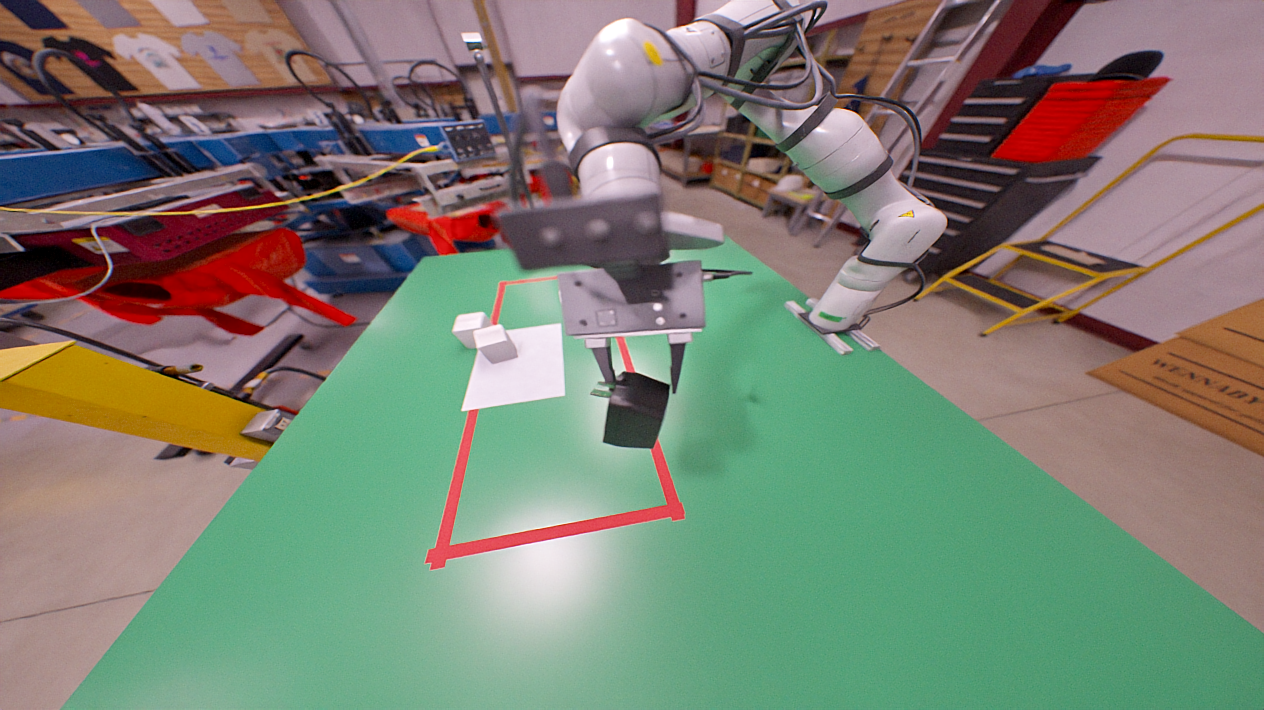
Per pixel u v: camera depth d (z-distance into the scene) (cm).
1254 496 105.2
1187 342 123.1
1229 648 30.2
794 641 32.2
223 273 120.2
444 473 49.1
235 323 157.9
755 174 382.8
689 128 24.1
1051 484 43.1
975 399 142.7
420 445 53.4
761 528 40.6
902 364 162.6
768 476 46.0
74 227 87.3
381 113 148.9
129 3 425.4
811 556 37.9
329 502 46.3
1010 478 44.0
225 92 523.5
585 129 24.6
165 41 457.5
